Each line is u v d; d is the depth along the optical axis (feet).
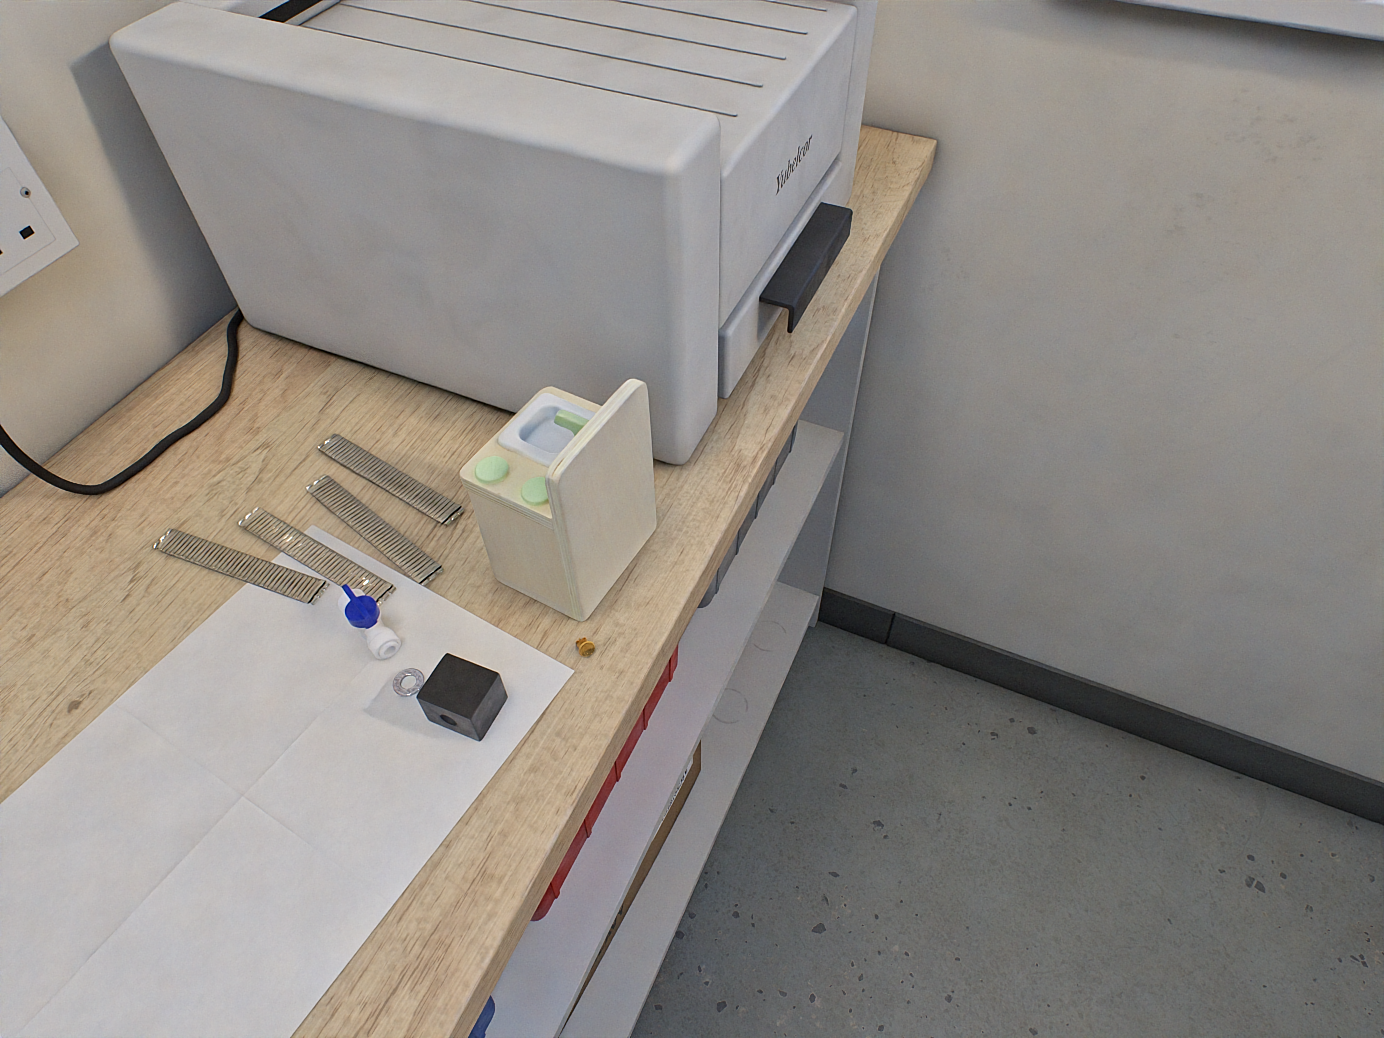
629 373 1.793
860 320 3.474
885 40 2.758
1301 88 2.404
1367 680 3.808
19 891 1.422
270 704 1.627
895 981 3.998
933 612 4.722
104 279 2.032
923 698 4.886
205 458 2.024
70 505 1.939
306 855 1.453
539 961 2.593
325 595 1.779
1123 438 3.442
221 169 1.867
